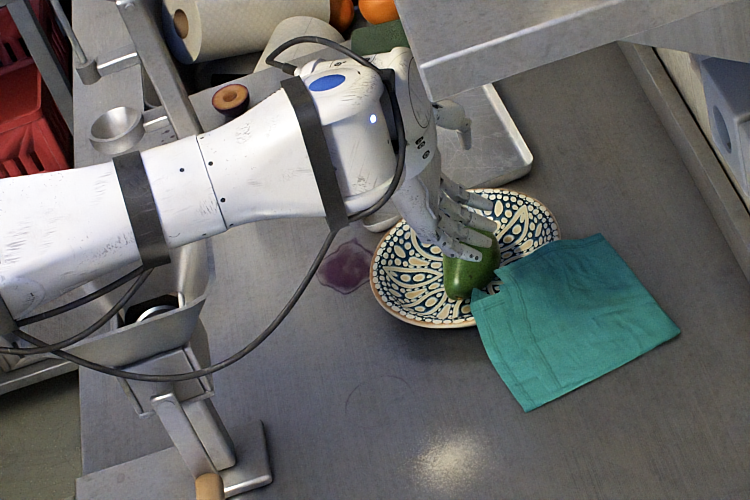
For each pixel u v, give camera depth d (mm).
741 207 1433
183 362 1307
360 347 1531
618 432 1356
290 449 1456
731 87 1167
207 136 1181
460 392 1447
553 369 1429
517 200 1581
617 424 1364
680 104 1570
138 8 1635
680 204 1549
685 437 1330
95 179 1161
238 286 1654
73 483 2798
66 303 1323
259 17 2279
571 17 932
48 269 1144
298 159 1164
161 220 1160
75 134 1971
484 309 1467
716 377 1369
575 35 940
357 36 1887
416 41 958
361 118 1168
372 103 1165
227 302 1640
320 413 1480
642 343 1418
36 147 2557
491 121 1736
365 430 1447
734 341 1394
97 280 1357
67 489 2791
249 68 2441
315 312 1588
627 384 1394
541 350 1451
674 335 1419
